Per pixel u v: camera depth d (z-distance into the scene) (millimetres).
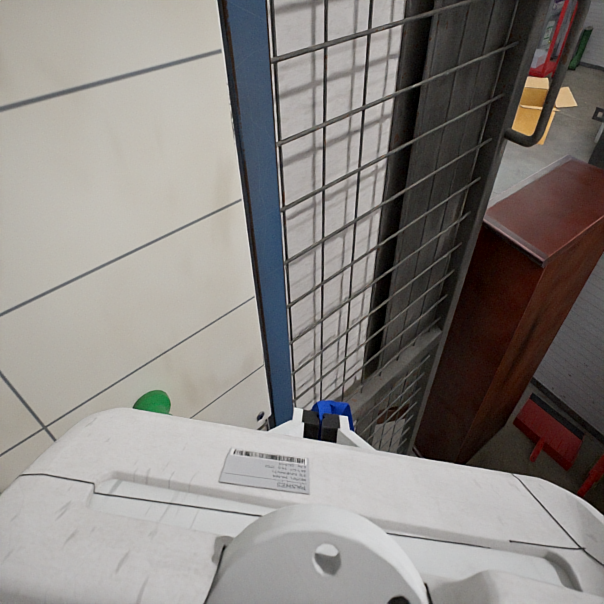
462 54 401
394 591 77
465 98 444
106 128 140
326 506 83
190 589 76
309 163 362
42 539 82
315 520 78
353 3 311
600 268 1333
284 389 336
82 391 186
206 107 160
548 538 105
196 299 206
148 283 182
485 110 487
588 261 1013
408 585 77
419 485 120
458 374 1174
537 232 848
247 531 83
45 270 149
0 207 130
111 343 184
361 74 352
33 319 155
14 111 121
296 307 457
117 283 171
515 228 862
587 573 93
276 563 78
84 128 135
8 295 144
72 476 103
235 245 206
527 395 1714
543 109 446
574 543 103
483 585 73
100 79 132
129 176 153
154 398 214
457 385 1195
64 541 82
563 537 105
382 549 77
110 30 127
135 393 209
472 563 96
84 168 141
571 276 987
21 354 158
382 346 628
